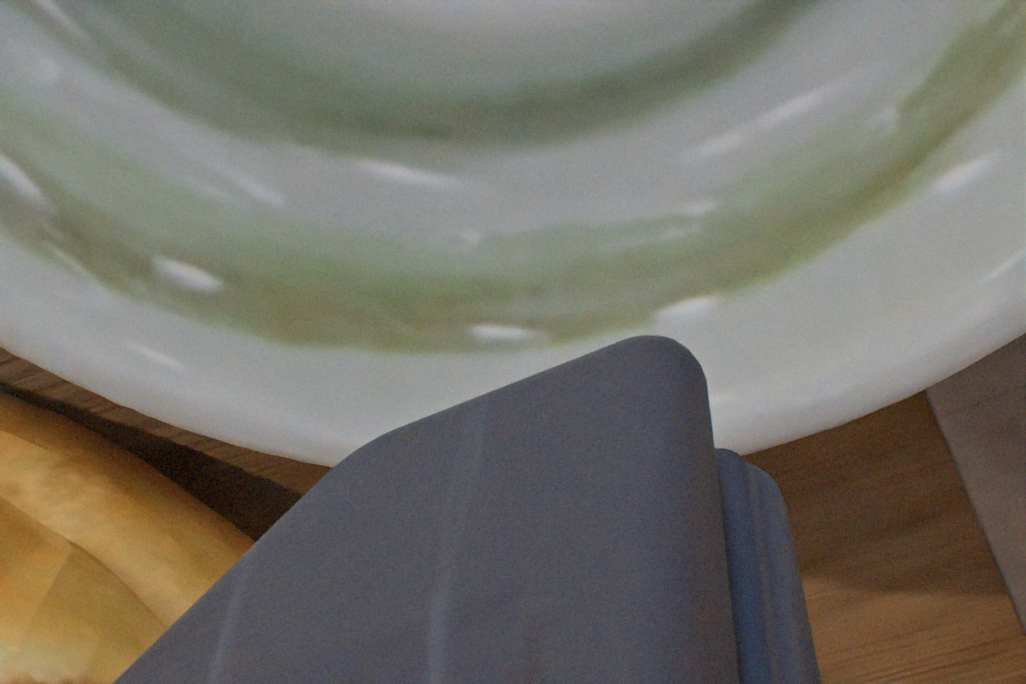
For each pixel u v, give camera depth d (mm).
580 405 73
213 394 145
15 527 159
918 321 139
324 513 75
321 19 146
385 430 146
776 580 74
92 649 155
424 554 70
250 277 148
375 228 150
